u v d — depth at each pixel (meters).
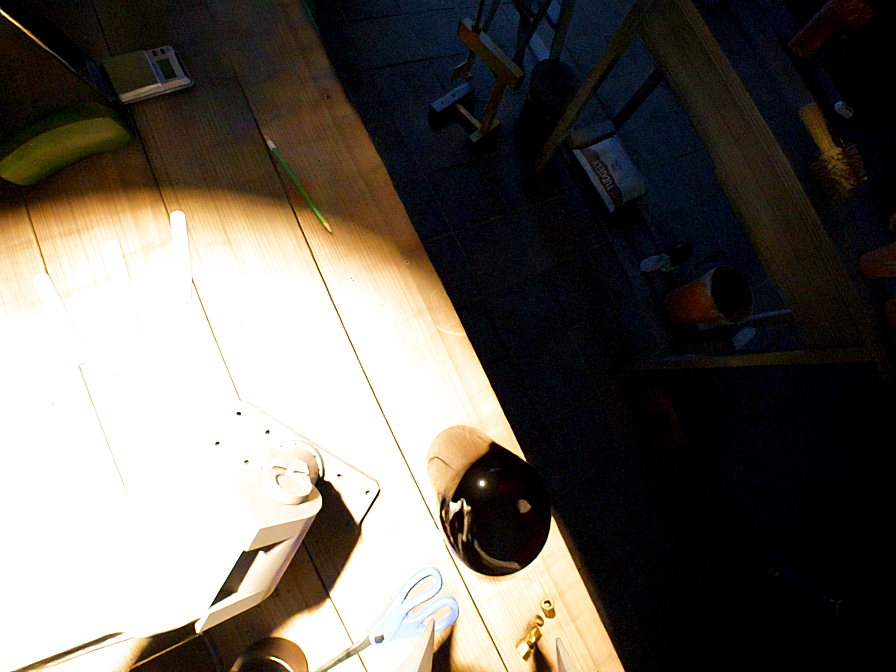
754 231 0.657
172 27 0.334
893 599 1.484
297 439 0.287
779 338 1.577
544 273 1.307
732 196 0.681
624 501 1.223
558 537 0.337
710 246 1.563
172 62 0.316
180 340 0.287
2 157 0.244
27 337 0.259
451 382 0.339
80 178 0.289
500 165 1.351
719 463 1.358
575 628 0.324
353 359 0.320
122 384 0.271
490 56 1.016
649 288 1.096
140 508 0.123
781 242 0.619
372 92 1.274
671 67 0.663
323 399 0.308
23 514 0.094
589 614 0.330
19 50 0.293
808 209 0.551
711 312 0.904
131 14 0.325
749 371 1.487
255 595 0.158
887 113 1.473
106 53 0.313
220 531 0.132
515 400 1.189
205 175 0.316
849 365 1.682
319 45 0.371
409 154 1.262
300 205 0.334
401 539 0.302
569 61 1.562
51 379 0.258
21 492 0.240
